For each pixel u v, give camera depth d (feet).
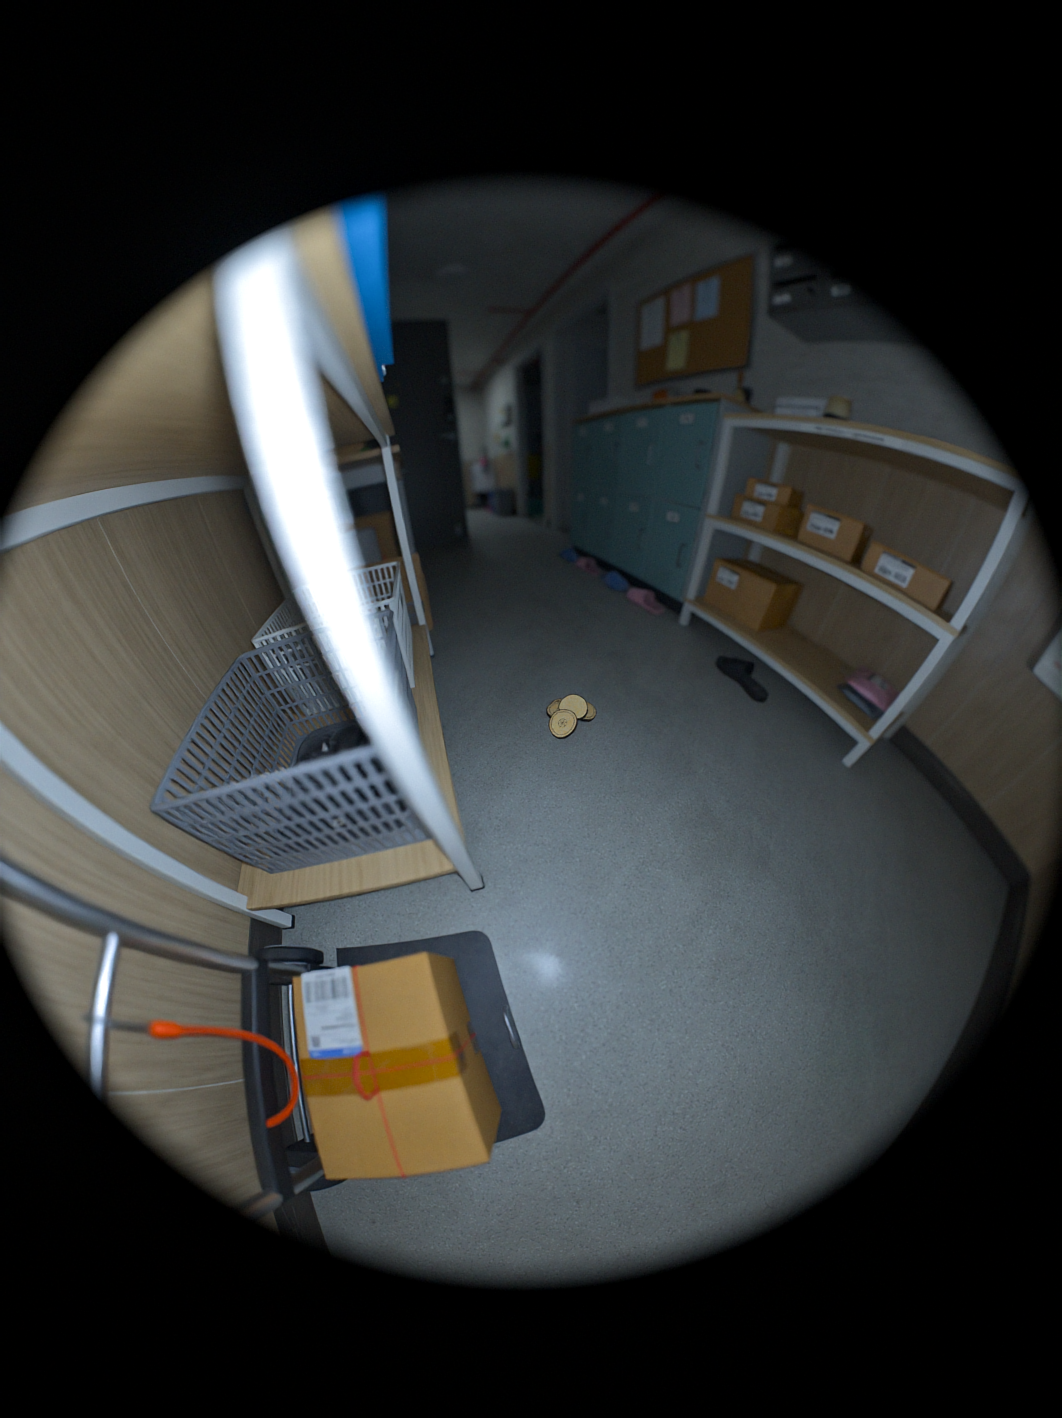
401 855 1.415
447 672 3.322
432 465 6.938
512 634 3.888
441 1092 0.654
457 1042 0.854
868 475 1.599
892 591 1.375
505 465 12.128
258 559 2.027
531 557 6.736
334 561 0.396
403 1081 0.669
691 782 2.182
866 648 2.397
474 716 2.793
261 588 2.082
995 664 0.990
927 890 1.162
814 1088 0.637
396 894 1.676
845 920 1.257
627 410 3.370
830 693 2.280
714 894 1.574
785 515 2.285
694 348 2.463
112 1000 0.324
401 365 4.642
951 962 0.722
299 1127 0.646
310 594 0.416
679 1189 0.456
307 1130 0.578
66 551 0.388
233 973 0.937
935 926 0.957
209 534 1.350
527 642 3.723
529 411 13.284
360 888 1.284
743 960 1.266
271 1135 0.364
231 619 1.650
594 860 1.813
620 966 1.356
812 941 1.234
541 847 1.895
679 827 1.927
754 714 2.696
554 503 9.077
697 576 3.506
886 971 0.928
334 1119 0.519
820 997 0.989
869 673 2.140
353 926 1.516
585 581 5.378
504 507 12.465
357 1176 0.370
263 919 1.264
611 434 3.933
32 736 0.321
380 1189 0.487
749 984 1.163
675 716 2.708
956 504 0.887
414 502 7.495
